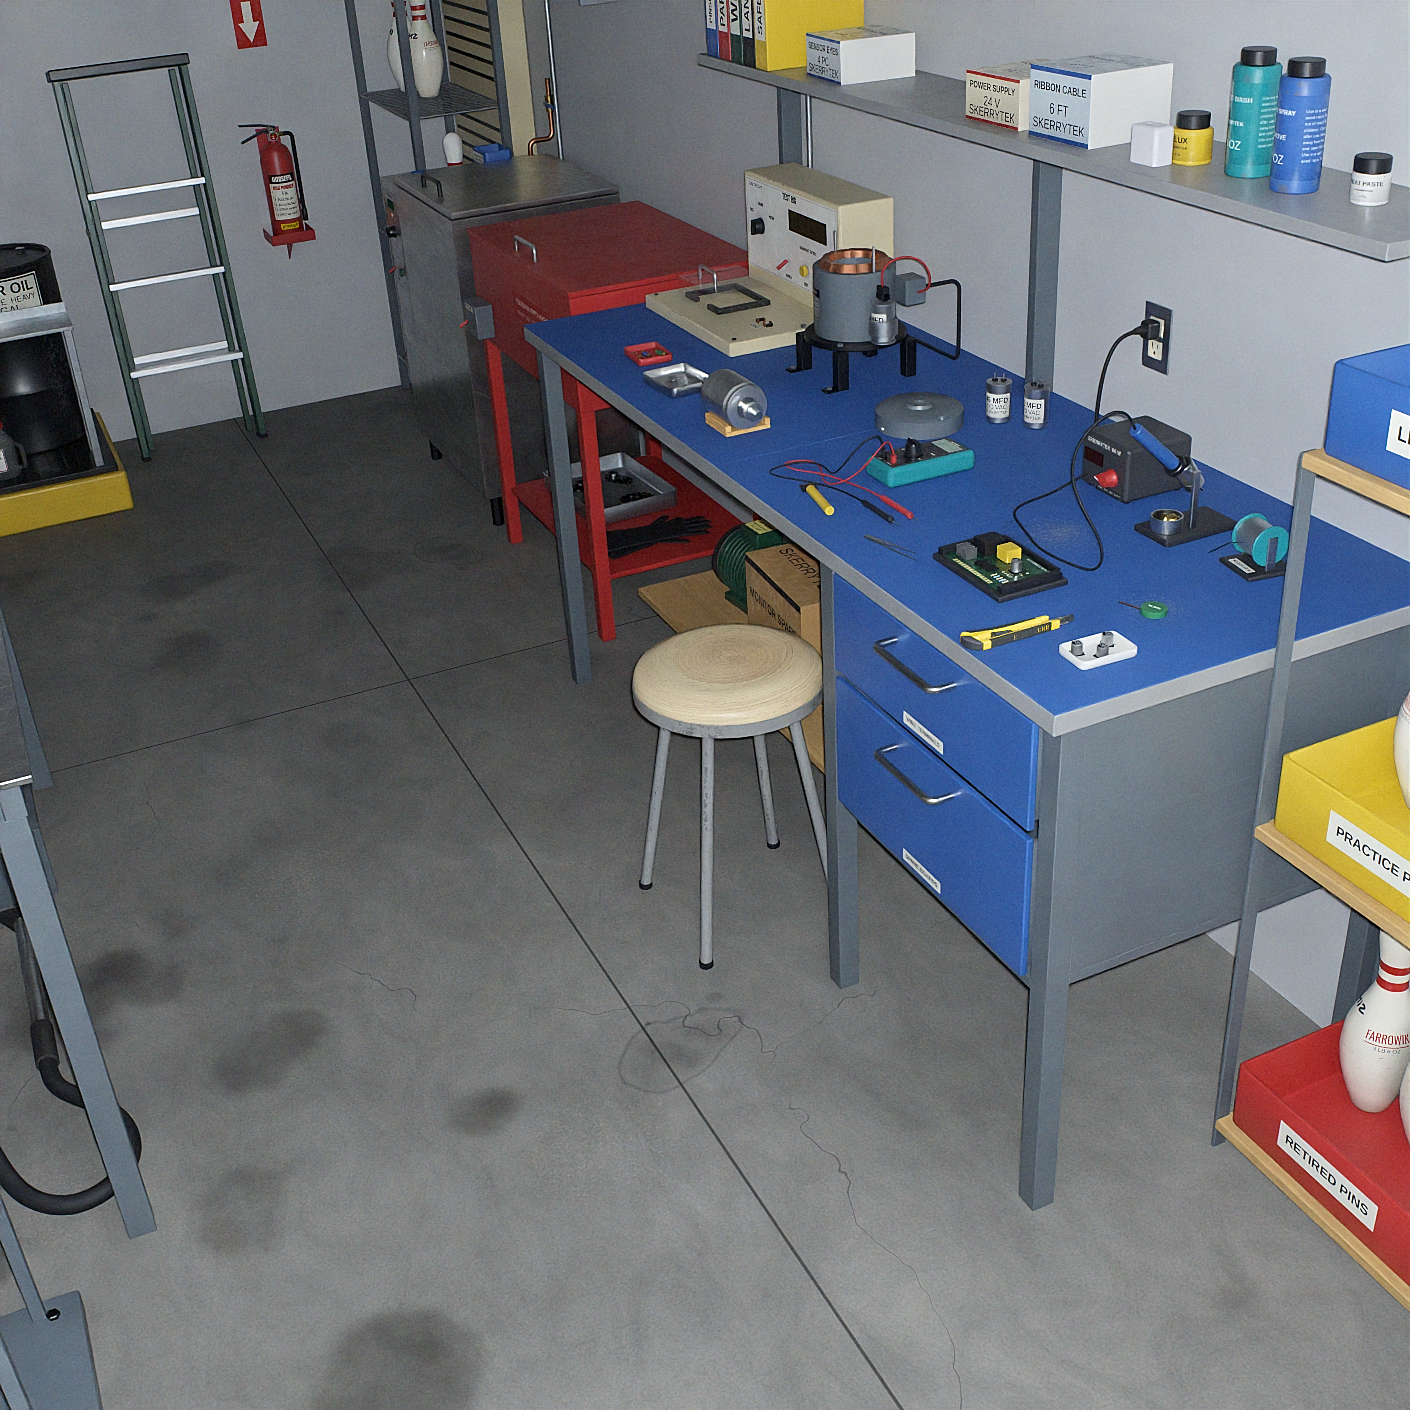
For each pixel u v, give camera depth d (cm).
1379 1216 232.4
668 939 319.2
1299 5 232.1
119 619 456.8
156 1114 284.2
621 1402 228.9
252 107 555.3
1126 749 223.4
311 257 585.4
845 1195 259.9
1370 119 226.0
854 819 286.4
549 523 453.7
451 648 430.4
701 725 288.4
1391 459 194.7
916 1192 259.6
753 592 362.1
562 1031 297.6
